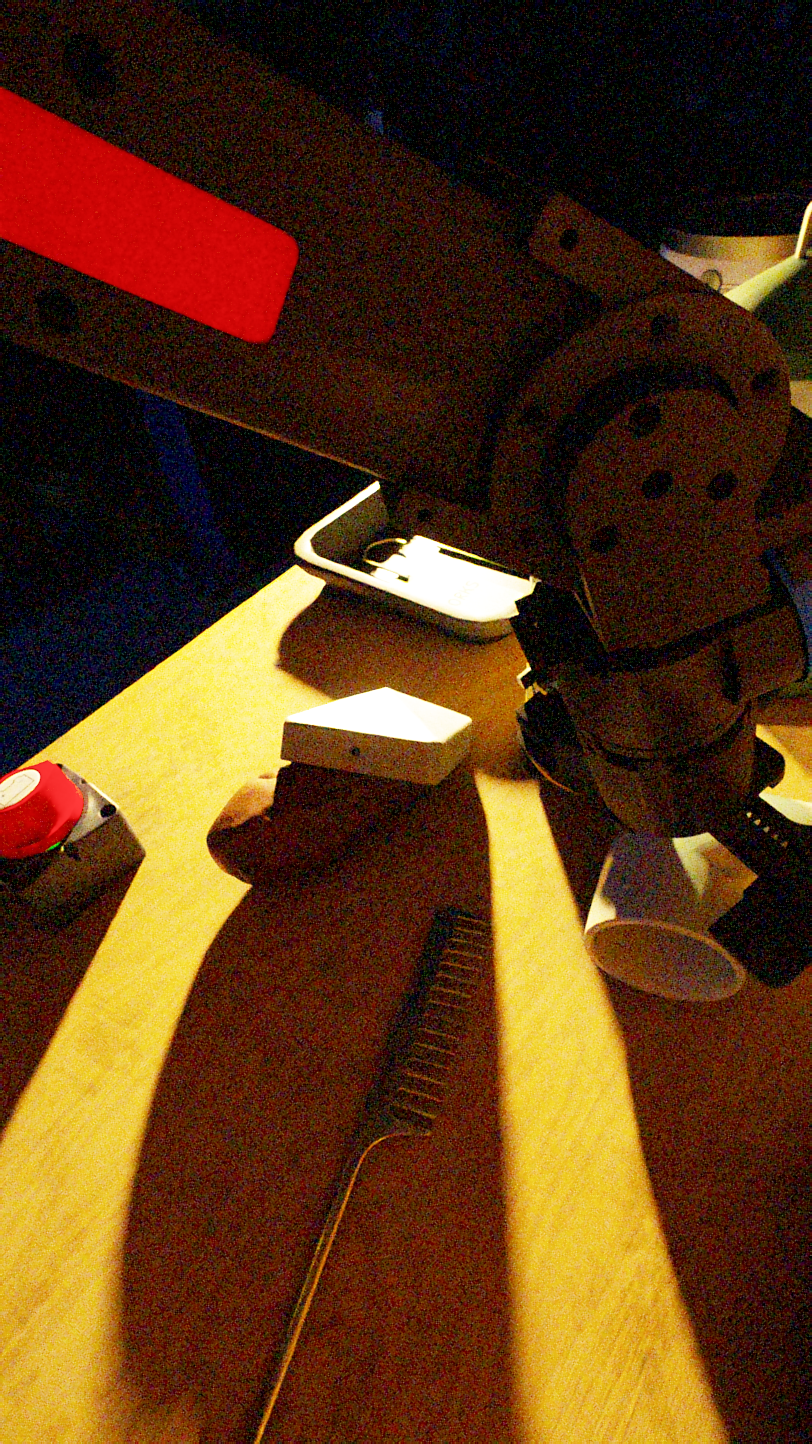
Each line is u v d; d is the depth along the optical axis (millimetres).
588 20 4637
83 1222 300
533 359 123
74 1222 301
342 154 100
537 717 318
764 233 584
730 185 4538
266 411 122
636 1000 343
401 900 394
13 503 2069
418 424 128
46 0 85
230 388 118
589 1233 281
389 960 370
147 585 2224
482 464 136
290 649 560
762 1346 254
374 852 418
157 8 90
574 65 5207
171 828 446
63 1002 371
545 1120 310
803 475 162
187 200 100
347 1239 287
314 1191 300
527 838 415
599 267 113
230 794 461
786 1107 304
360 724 392
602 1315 263
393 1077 326
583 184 5018
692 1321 260
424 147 2679
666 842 324
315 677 534
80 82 93
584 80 5224
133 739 506
